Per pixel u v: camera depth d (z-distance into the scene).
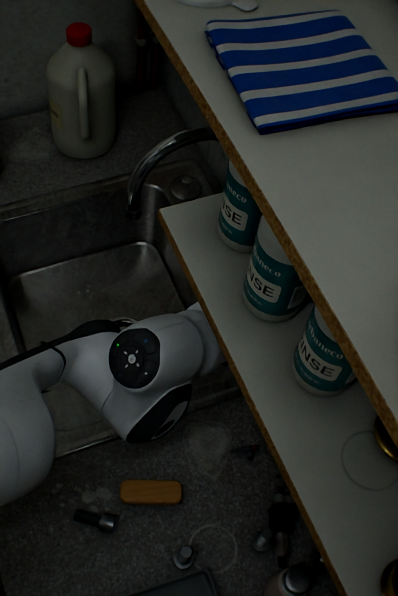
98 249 1.484
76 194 1.352
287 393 0.731
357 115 0.608
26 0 1.253
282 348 0.761
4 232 1.327
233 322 0.775
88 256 1.482
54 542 0.987
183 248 0.826
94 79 1.252
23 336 1.363
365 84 0.622
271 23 0.663
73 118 1.310
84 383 0.855
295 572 0.887
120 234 1.475
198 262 0.816
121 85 1.526
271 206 0.542
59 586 0.952
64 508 1.016
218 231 0.836
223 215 0.801
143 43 1.419
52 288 1.431
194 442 1.093
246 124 0.592
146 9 0.682
